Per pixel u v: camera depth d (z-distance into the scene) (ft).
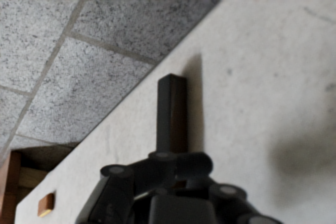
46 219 1.780
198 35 0.851
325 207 0.436
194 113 0.792
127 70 2.081
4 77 2.250
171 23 1.702
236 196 0.477
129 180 0.445
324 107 0.474
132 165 0.484
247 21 0.684
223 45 0.745
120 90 2.275
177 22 1.692
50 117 2.677
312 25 0.524
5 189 3.018
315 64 0.505
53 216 1.674
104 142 1.285
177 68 0.913
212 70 0.763
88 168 1.379
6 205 2.949
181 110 0.813
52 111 2.593
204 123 0.747
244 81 0.655
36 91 2.374
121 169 0.466
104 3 1.632
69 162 1.646
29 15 1.744
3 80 2.282
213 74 0.756
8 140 3.133
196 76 0.819
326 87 0.478
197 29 0.863
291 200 0.491
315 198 0.454
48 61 2.071
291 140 0.519
